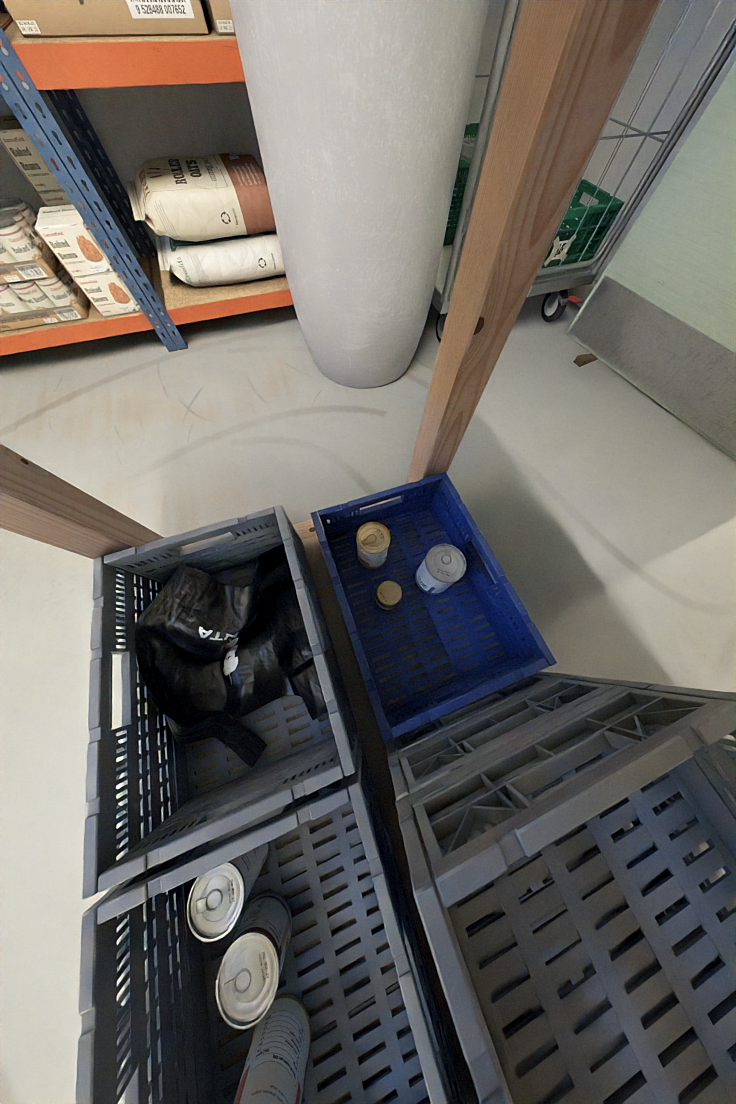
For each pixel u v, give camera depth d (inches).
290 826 11.81
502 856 6.79
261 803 12.09
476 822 8.48
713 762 9.62
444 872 6.71
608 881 9.72
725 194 29.50
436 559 19.32
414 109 19.90
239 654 19.36
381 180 22.43
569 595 29.64
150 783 14.75
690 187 31.15
